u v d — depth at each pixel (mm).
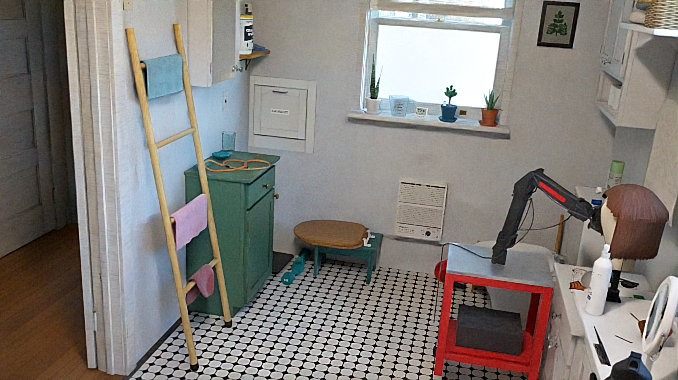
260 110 3985
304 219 4155
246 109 3971
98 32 2403
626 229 1893
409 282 3941
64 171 4406
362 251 3835
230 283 3333
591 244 3048
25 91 3924
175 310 3301
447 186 3800
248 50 3564
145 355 3011
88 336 2818
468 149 3798
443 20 3741
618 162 2973
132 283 2784
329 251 3882
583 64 3528
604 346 1776
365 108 3926
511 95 3657
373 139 3904
